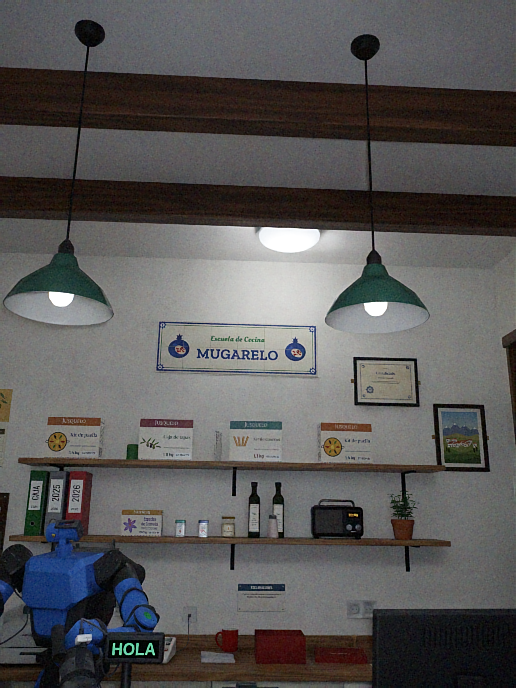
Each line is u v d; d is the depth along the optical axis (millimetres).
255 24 1827
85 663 1582
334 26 1831
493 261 3502
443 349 3458
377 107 2053
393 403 3339
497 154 2466
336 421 3313
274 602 3044
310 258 3498
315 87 2061
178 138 2391
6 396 3254
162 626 2990
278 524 2997
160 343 3372
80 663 1566
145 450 3039
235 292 3486
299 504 3183
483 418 3342
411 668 1296
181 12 1787
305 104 2041
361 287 1574
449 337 3480
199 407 3295
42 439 3205
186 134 2365
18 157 2536
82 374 3310
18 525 3082
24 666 2570
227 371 3349
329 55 1947
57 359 3326
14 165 2596
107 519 3113
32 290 1484
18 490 3129
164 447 3053
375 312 1646
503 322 3440
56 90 2005
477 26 1823
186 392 3313
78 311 1739
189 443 3072
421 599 3087
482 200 2773
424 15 1785
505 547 3178
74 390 3284
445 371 3423
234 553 3091
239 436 3094
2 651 2561
